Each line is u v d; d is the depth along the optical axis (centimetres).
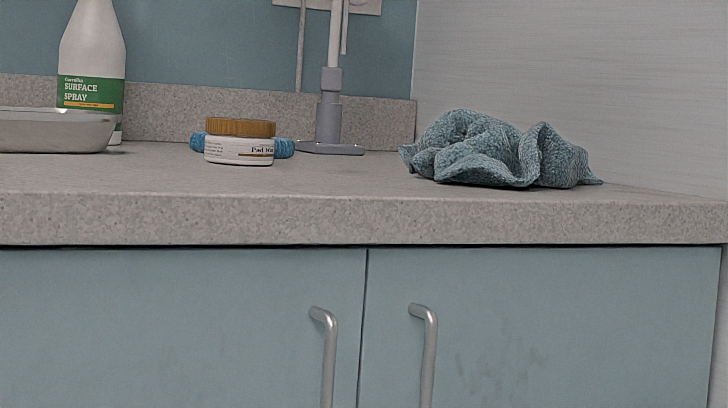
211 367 95.3
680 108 127.5
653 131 130.8
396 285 102.7
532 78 148.5
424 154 119.3
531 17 148.8
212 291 94.6
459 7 161.8
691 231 115.7
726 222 117.8
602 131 137.7
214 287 94.7
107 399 91.5
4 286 86.8
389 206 99.2
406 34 169.8
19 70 144.6
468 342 107.0
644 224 112.7
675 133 128.1
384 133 167.6
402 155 128.5
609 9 137.0
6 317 87.1
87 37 135.1
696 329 120.3
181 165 116.6
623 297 115.2
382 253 101.7
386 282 102.2
